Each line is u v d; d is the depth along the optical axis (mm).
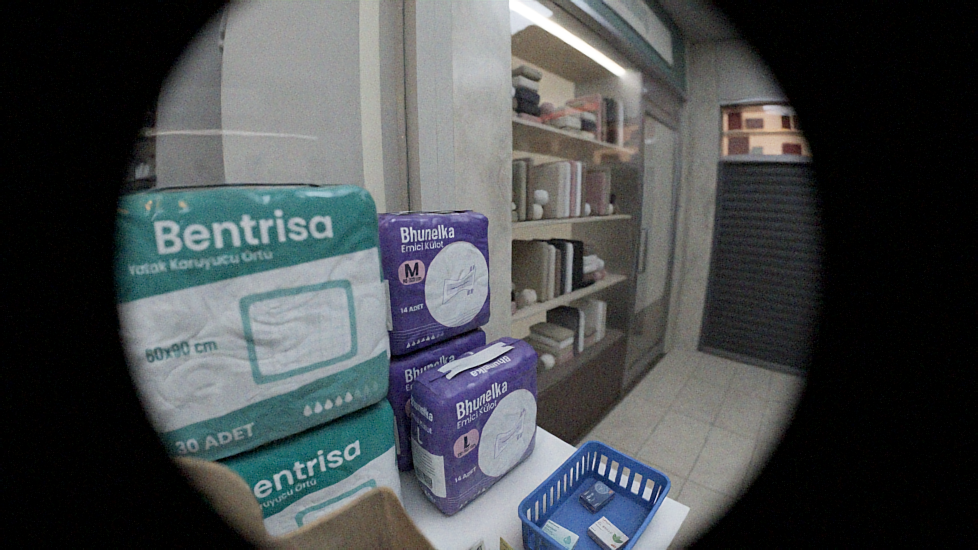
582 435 1868
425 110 831
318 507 358
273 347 302
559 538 451
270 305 294
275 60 673
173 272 241
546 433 736
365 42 807
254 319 287
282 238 296
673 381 2383
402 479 606
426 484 526
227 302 272
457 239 618
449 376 520
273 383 306
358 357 366
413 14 776
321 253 324
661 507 504
